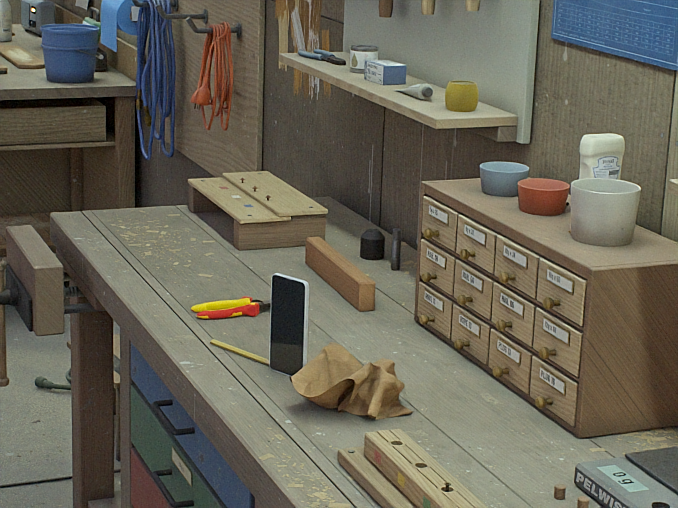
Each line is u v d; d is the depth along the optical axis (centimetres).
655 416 228.6
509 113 281.8
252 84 422.4
